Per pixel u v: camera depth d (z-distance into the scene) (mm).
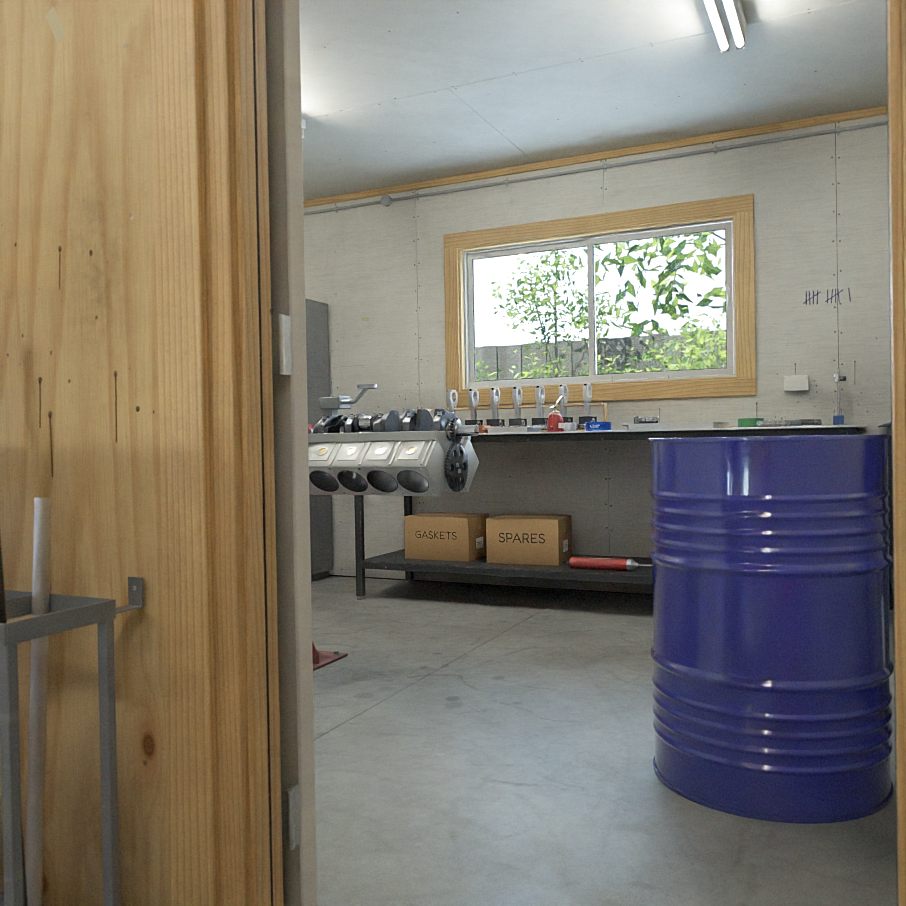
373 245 5463
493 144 4651
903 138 921
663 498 2141
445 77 3783
